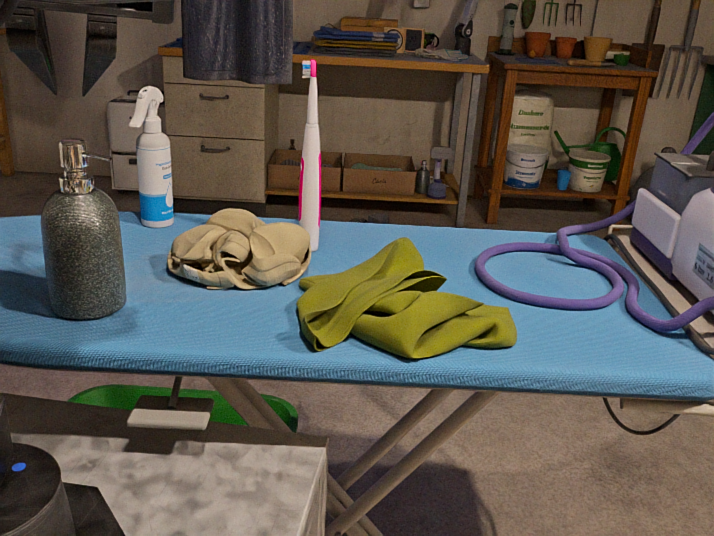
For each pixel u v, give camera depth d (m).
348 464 1.938
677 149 4.273
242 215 0.860
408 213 3.995
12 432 0.753
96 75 0.544
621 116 4.198
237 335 0.717
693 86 4.127
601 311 0.816
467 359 0.697
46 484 0.564
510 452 2.026
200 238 0.831
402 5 3.964
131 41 4.049
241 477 0.707
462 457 1.993
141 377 2.285
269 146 3.824
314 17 3.992
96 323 0.724
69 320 0.727
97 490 0.665
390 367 0.686
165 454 0.733
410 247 0.889
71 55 4.082
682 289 0.891
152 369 0.687
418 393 2.285
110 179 4.293
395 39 3.473
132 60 4.090
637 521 1.793
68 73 4.121
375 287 0.748
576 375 0.689
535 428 2.141
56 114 4.215
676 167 0.928
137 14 0.498
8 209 3.698
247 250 0.823
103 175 4.360
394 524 1.737
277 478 0.708
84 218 0.689
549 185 3.950
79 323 0.722
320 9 3.975
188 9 1.461
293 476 0.712
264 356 0.686
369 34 3.458
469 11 3.684
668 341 0.756
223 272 0.803
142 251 0.909
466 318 0.766
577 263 0.933
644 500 1.867
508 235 1.041
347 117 4.211
